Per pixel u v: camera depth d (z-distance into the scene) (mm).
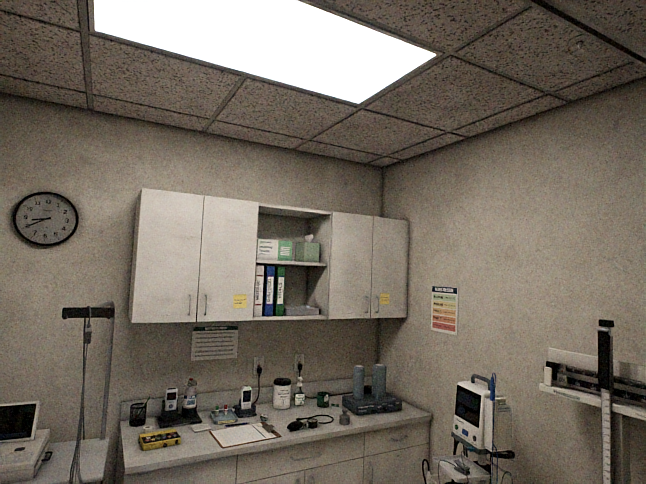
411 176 2900
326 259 2603
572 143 1900
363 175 3115
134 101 2102
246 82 1839
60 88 1987
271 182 2751
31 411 1878
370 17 1338
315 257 2619
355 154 2879
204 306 2177
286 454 2100
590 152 1826
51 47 1607
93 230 2236
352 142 2618
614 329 1690
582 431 1771
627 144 1697
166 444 1927
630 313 1643
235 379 2570
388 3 1266
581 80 1714
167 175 2434
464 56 1549
